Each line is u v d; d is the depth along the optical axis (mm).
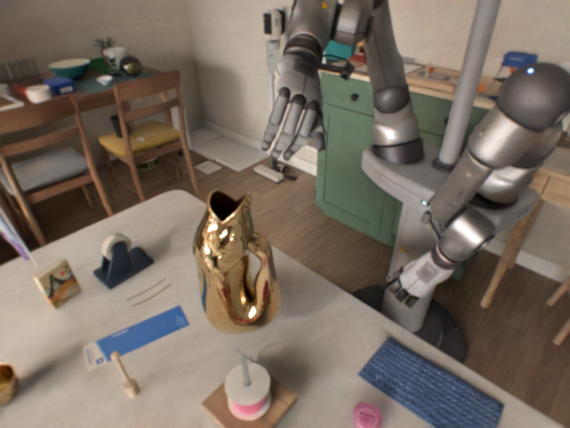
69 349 672
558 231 1720
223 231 554
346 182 1983
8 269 849
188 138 3047
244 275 627
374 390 605
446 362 646
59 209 2374
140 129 2295
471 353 1484
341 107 1794
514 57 1359
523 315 1639
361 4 590
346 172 1952
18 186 1659
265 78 2657
